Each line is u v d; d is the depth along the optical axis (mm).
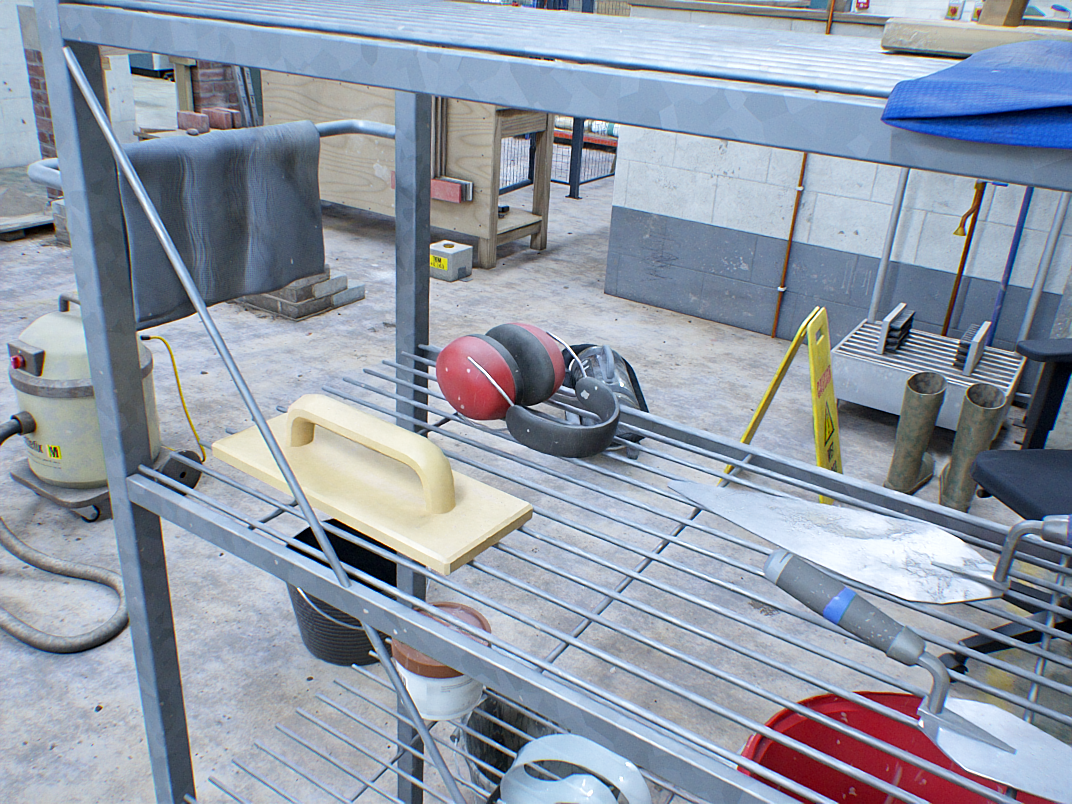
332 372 3635
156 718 932
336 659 2118
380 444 754
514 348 947
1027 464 2181
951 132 352
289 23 556
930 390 2954
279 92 5330
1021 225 3375
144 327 913
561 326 4247
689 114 424
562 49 466
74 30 649
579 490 2920
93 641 2128
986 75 431
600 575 2516
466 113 4671
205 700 2016
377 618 677
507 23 656
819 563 737
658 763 569
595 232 5805
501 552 2588
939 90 360
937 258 3780
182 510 777
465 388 901
